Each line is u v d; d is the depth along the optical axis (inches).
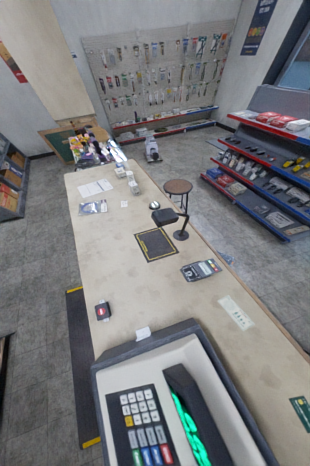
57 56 71.16
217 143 127.66
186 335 18.04
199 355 15.25
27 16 60.50
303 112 47.99
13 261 71.04
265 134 61.23
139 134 135.78
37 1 58.54
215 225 74.41
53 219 86.64
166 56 101.72
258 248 64.84
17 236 80.73
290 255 61.74
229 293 24.01
